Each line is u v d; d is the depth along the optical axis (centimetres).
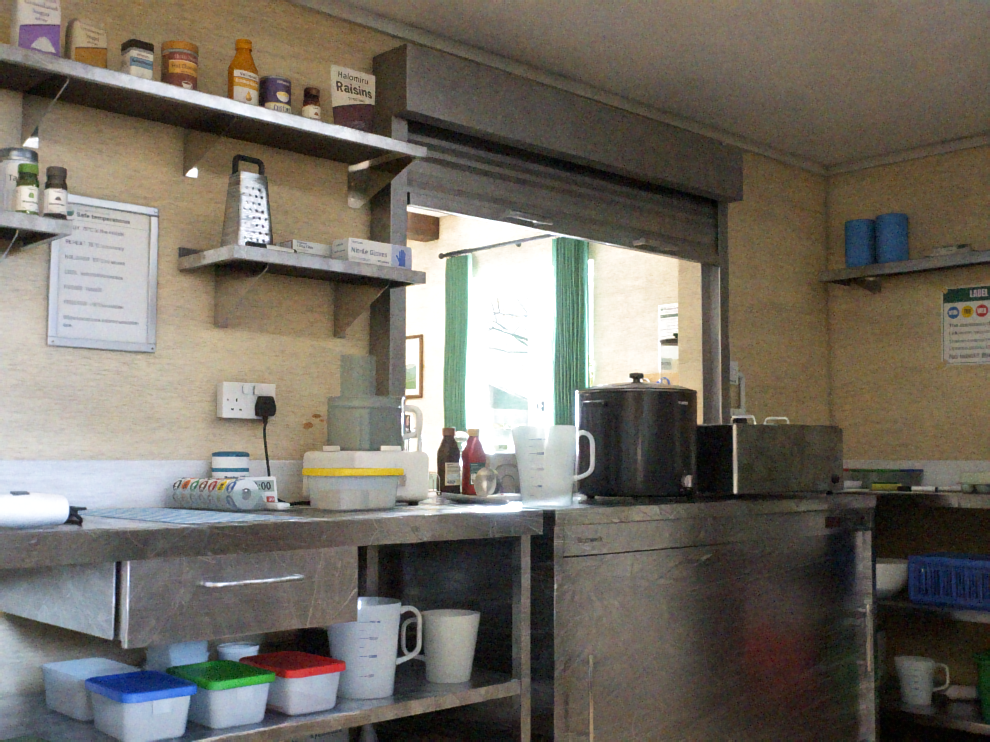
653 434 308.2
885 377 450.0
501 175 333.3
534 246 694.0
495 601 270.8
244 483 243.4
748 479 327.9
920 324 440.7
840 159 461.4
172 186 268.3
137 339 259.7
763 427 334.5
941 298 435.0
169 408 264.9
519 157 341.2
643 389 308.8
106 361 254.9
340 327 295.9
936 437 433.8
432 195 313.9
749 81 365.9
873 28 320.4
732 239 424.9
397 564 298.0
